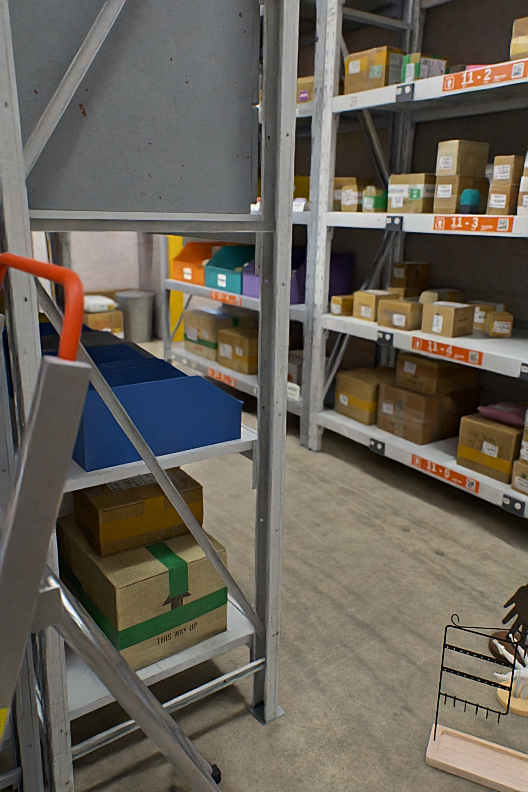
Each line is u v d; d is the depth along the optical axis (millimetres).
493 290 2733
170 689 1552
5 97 850
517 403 2555
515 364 2108
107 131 1006
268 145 1158
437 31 2783
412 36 2867
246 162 1160
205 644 1408
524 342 2362
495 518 2450
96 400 1113
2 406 944
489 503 2575
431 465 2477
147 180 1062
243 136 1144
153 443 1200
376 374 2964
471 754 1381
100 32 926
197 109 1082
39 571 633
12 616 628
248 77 1122
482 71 2057
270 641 1401
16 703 1082
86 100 977
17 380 977
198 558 1350
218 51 1079
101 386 1058
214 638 1428
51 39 931
